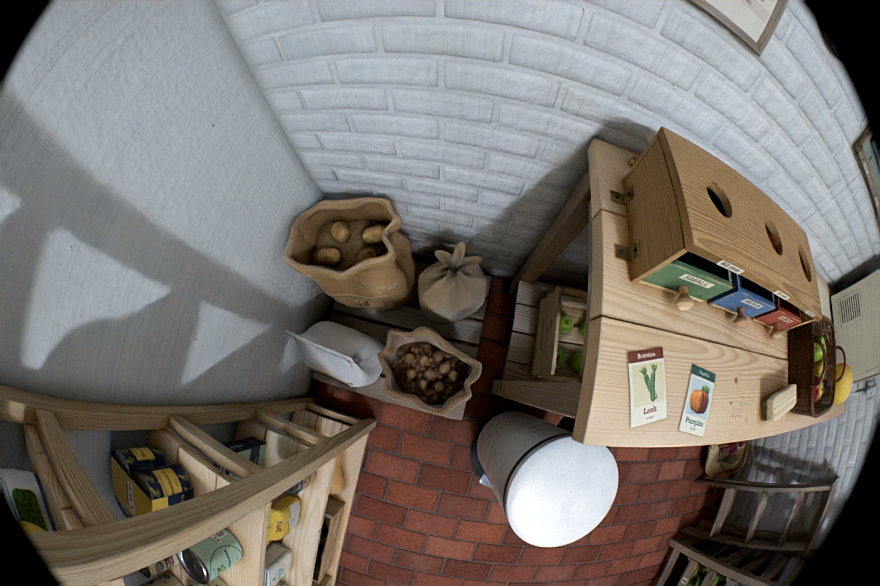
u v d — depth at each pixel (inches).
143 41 7.11
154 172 13.02
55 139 4.22
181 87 12.31
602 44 11.24
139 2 4.64
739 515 22.71
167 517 6.02
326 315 49.01
